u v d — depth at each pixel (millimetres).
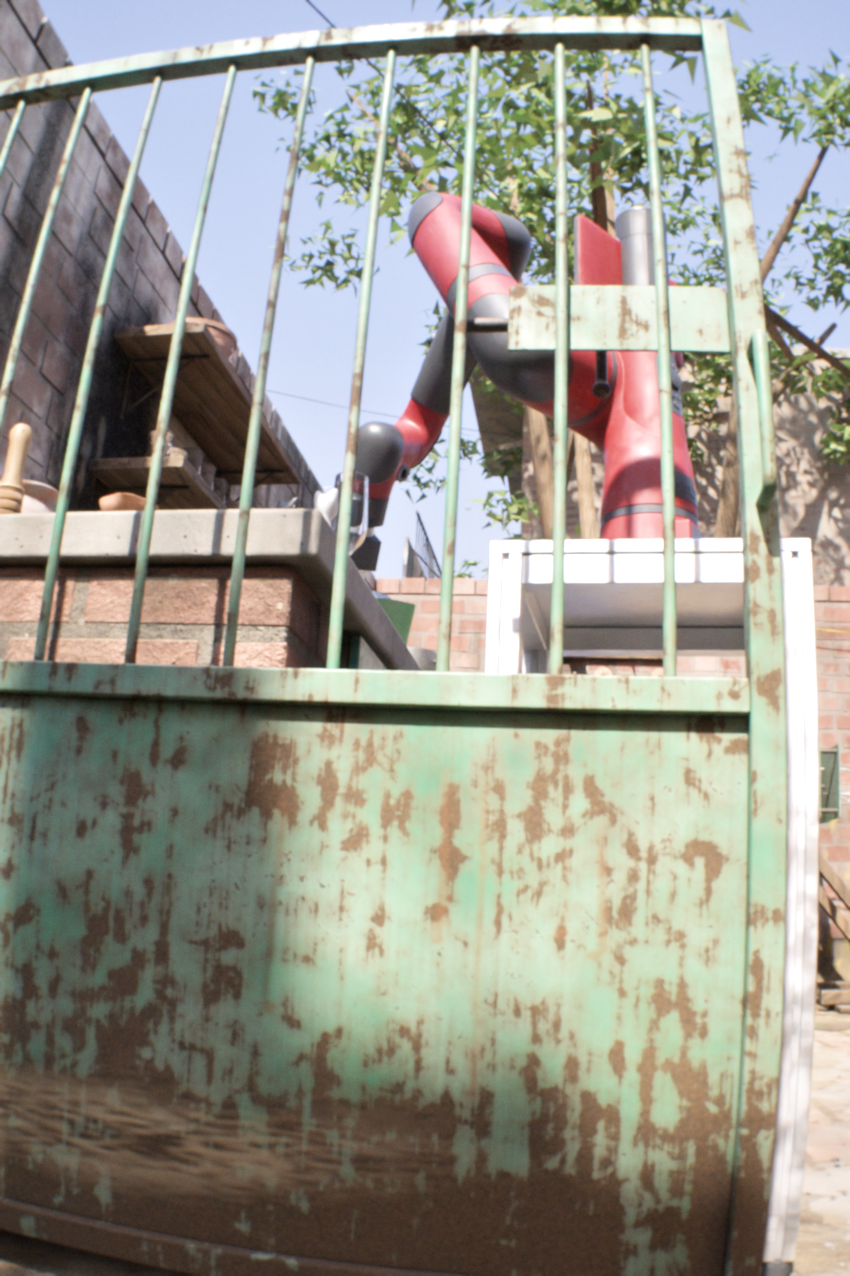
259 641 1116
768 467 873
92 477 2012
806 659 1123
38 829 937
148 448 2024
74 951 903
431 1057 844
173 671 944
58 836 933
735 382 967
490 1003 850
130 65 1163
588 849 873
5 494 1227
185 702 951
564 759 895
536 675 902
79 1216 836
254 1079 856
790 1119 1005
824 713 4608
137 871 916
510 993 850
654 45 1095
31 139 1645
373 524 1771
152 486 1008
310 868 898
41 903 919
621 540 1200
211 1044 868
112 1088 867
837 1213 1179
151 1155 847
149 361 2157
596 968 847
